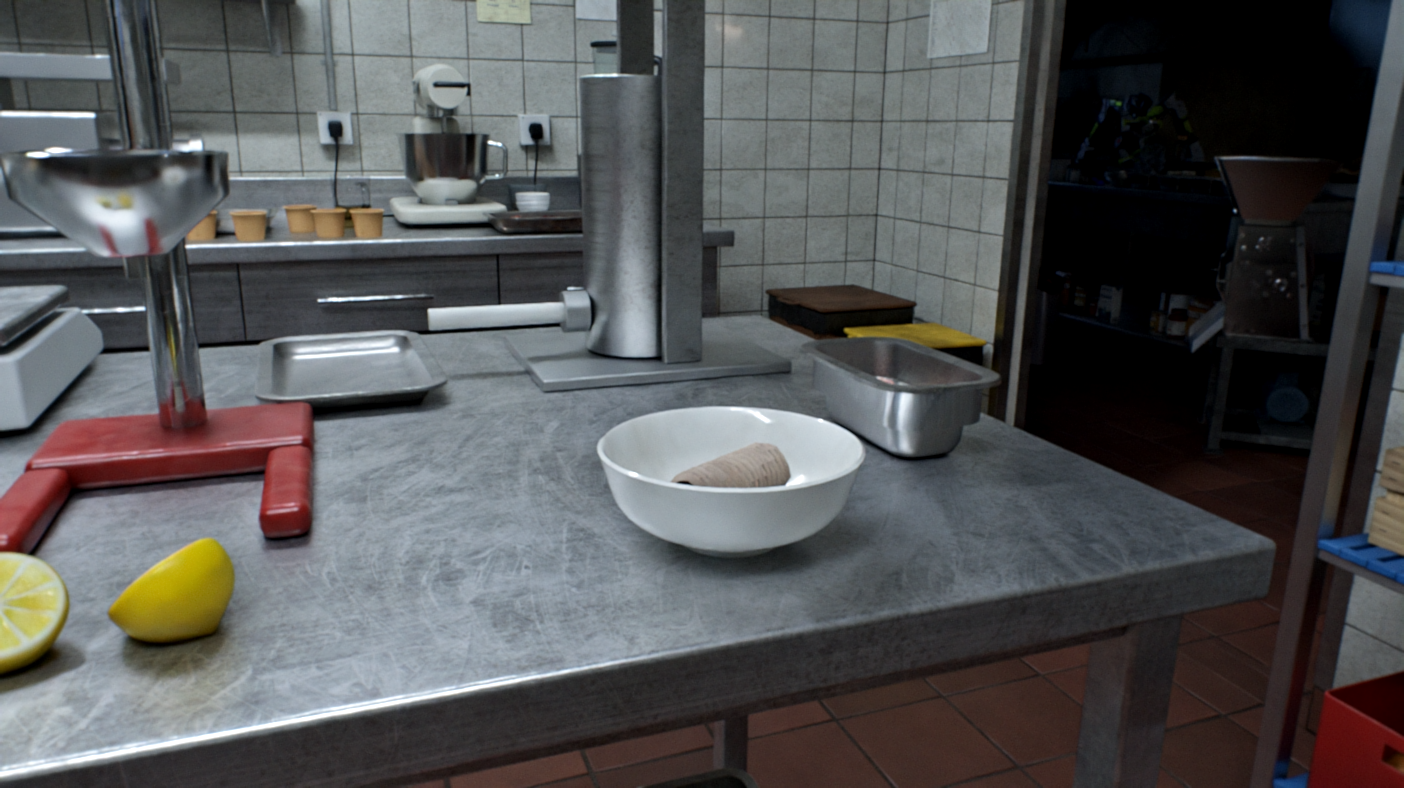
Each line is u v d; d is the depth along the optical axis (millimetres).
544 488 684
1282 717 1496
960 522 633
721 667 486
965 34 2791
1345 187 4104
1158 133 6271
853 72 3175
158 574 460
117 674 449
